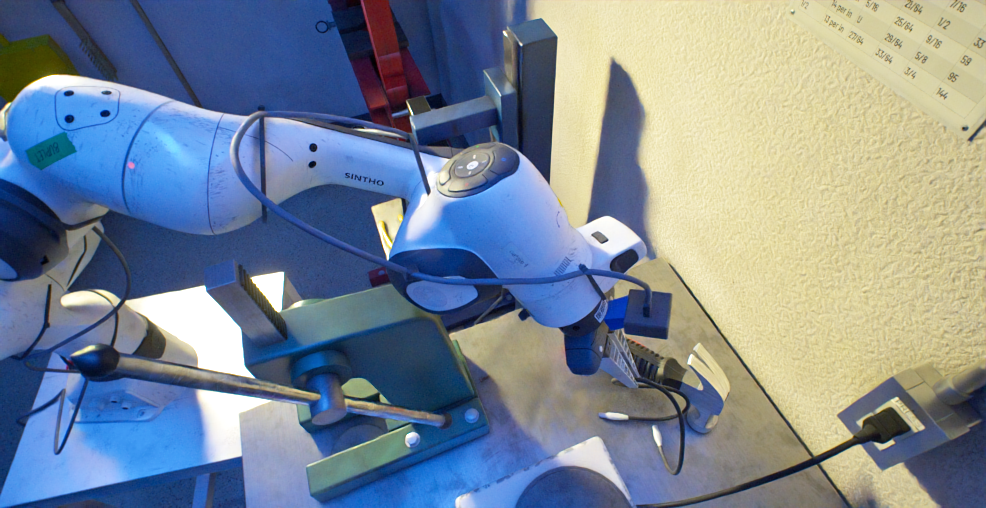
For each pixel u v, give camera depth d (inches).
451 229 16.28
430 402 27.81
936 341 19.83
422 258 17.06
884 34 17.89
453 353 24.76
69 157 15.39
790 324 27.35
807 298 25.56
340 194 91.36
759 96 24.28
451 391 27.79
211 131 16.48
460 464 28.94
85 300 30.65
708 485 27.91
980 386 18.09
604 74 37.60
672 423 29.99
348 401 20.52
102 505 39.46
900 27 17.32
